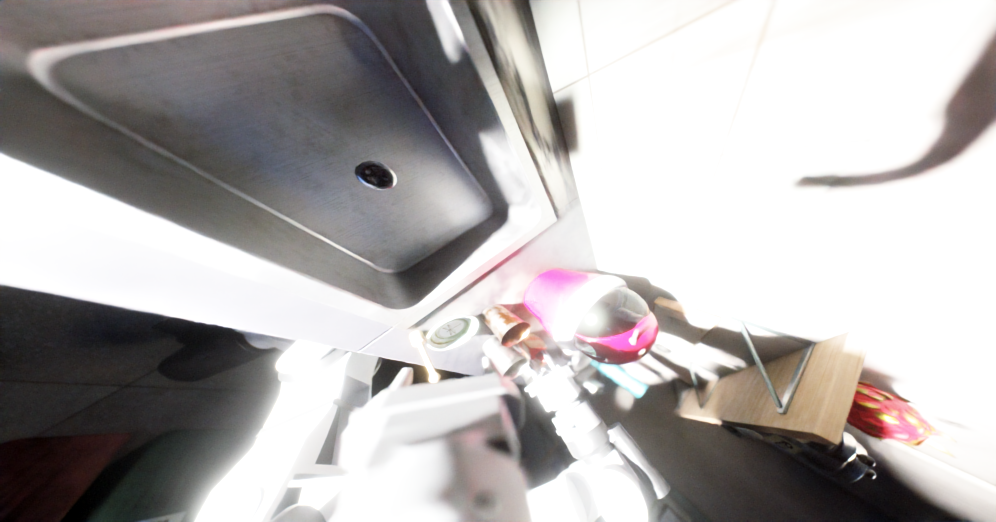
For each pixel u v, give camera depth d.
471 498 0.069
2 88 0.142
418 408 0.130
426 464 0.080
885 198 0.184
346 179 0.306
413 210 0.381
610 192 0.363
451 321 0.345
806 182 0.200
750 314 0.405
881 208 0.190
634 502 0.260
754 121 0.189
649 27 0.182
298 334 0.225
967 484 0.410
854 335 0.297
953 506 0.502
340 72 0.259
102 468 0.635
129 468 0.674
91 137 0.162
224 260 0.168
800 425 0.270
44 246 0.124
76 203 0.123
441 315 0.337
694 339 0.558
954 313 0.217
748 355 0.528
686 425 1.244
